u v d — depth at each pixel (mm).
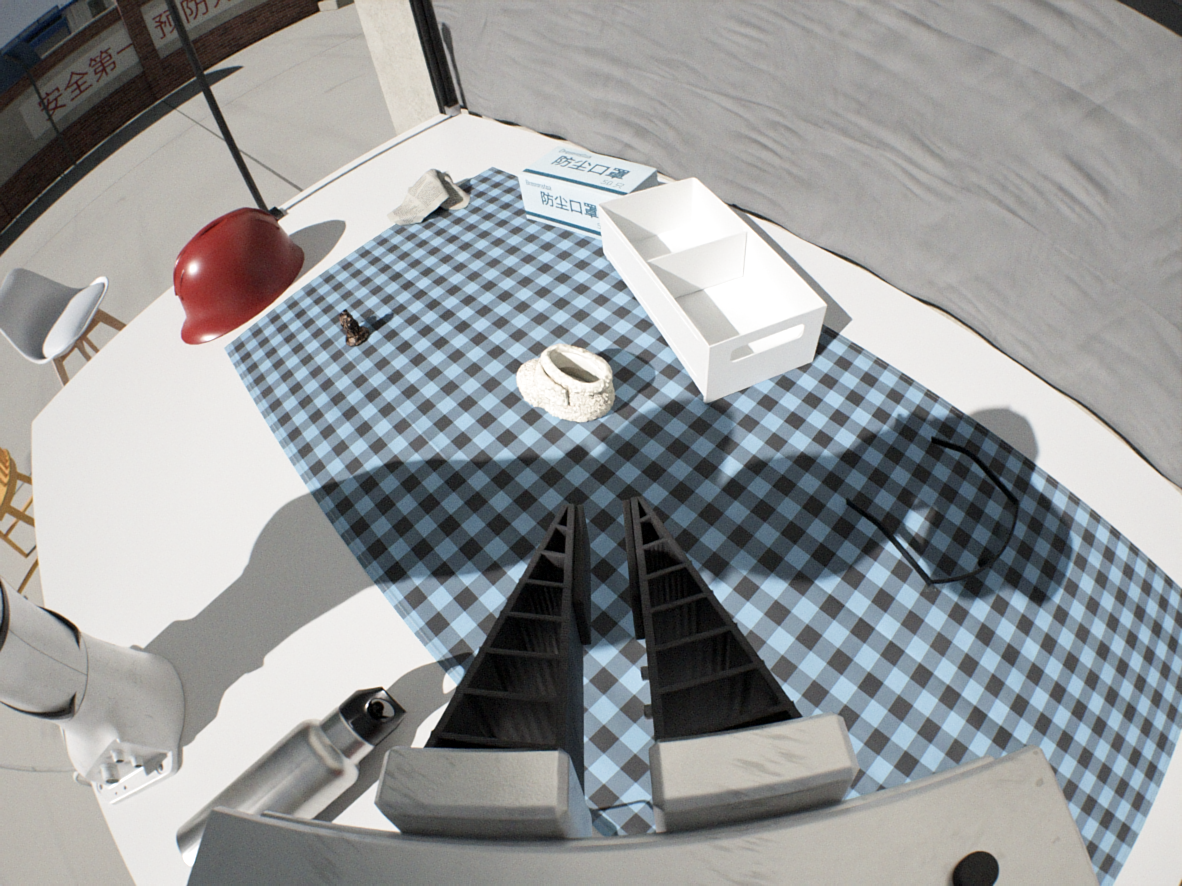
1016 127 435
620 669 479
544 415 648
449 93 1177
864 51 509
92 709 354
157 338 868
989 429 569
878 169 619
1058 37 321
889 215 653
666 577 110
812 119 635
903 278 695
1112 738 341
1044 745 363
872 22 473
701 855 54
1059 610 435
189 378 780
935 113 499
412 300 797
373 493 613
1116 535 462
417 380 703
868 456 570
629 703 461
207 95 765
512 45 933
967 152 503
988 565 439
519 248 836
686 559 112
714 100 726
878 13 459
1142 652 379
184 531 610
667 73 754
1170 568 419
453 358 717
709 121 762
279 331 805
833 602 488
